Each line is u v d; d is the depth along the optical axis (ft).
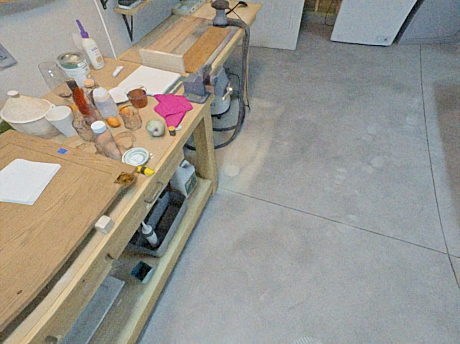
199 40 5.508
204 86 3.858
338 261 5.347
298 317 4.717
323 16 12.387
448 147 7.300
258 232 5.778
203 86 3.831
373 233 5.725
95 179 2.804
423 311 4.804
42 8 3.908
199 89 3.886
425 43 10.790
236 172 6.894
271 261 5.365
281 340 4.502
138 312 4.195
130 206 2.779
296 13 9.984
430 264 5.306
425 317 4.753
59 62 3.951
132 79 4.283
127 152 3.193
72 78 4.091
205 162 5.441
